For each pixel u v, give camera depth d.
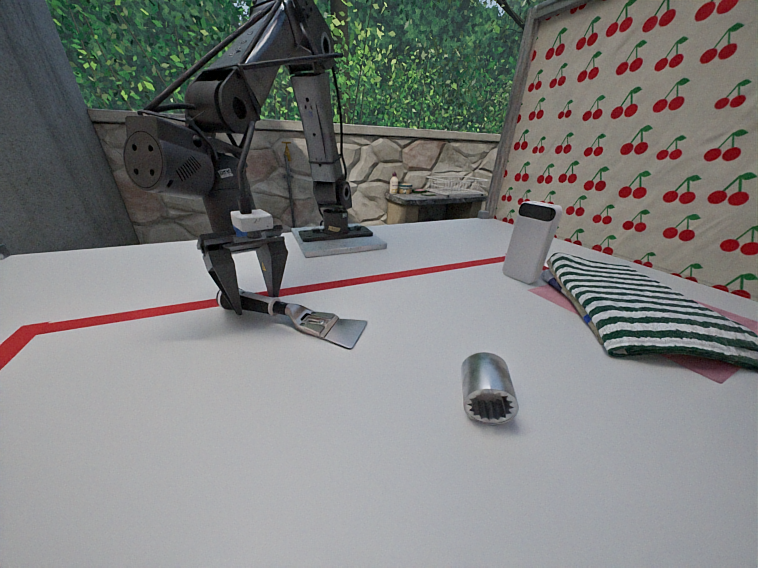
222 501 0.200
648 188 0.626
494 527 0.191
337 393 0.290
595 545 0.184
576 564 0.175
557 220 0.482
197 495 0.202
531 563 0.175
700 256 0.568
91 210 1.285
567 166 0.778
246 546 0.178
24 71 1.008
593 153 0.714
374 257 0.645
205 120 0.338
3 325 0.372
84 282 0.489
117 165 1.553
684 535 0.190
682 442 0.252
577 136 0.742
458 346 0.366
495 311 0.448
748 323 0.439
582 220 0.765
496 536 0.187
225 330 0.380
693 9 0.521
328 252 0.641
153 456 0.226
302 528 0.187
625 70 0.628
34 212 0.942
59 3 2.573
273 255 0.370
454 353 0.353
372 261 0.622
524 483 0.217
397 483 0.214
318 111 0.526
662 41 0.566
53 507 0.192
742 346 0.337
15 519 0.185
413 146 2.195
